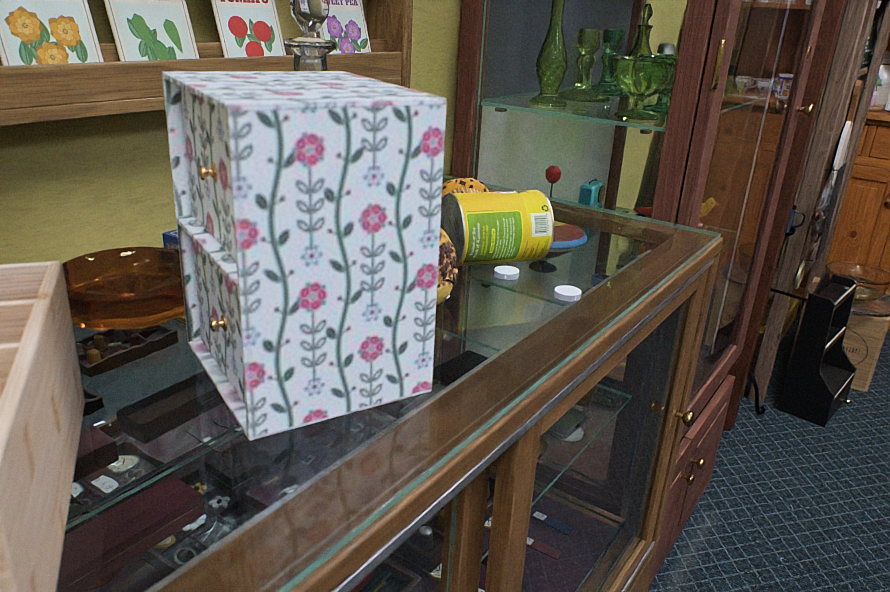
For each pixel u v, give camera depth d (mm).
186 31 688
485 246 716
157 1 664
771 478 2024
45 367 347
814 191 2131
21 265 417
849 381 2409
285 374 435
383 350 469
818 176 2113
